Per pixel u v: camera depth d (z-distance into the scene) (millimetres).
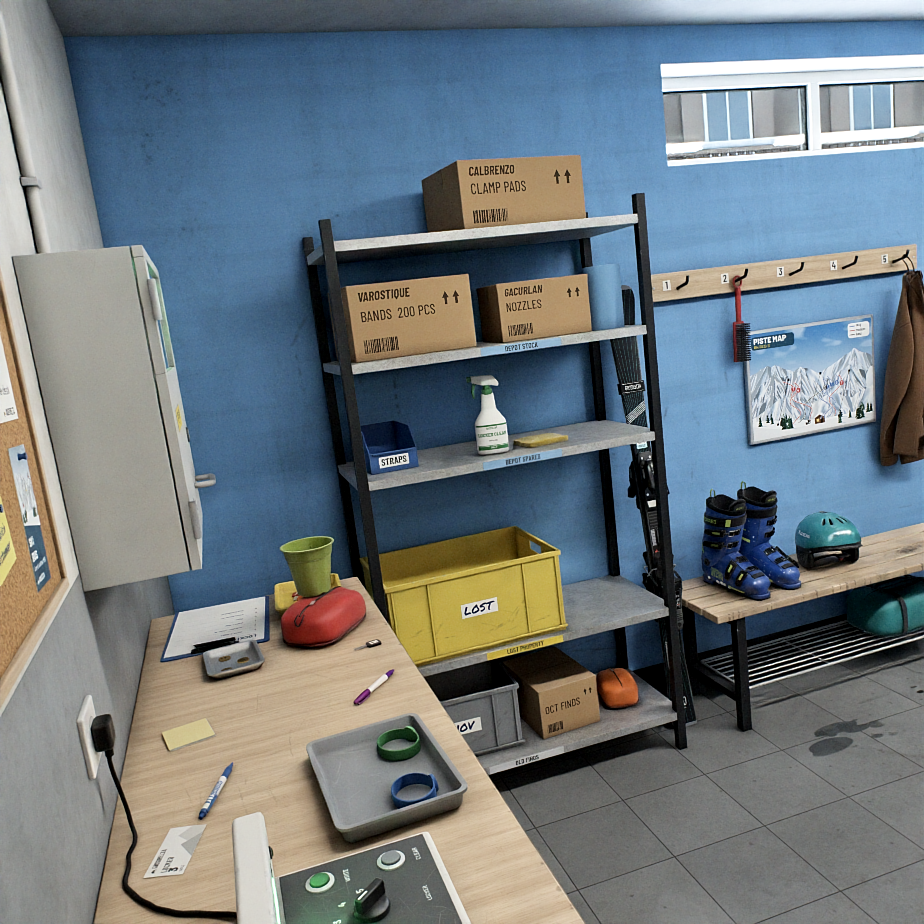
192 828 1115
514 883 936
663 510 2670
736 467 3252
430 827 1057
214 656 1705
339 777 1193
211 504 2657
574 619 2727
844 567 3081
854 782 2529
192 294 2554
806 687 3140
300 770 1233
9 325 968
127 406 1223
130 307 1206
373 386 2766
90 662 1204
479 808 1085
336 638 1706
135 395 1224
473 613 2540
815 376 3281
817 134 3342
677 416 3139
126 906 978
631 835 2408
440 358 2375
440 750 1183
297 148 2589
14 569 821
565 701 2736
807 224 3199
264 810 1140
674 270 3051
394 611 2451
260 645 1752
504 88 2764
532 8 2583
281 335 2652
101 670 1276
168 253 2517
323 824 1091
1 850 701
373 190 2678
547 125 2827
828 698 3041
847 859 2205
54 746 927
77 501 1220
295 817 1115
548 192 2488
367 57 2616
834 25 3115
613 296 2579
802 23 3073
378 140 2662
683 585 3096
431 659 2509
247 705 1473
